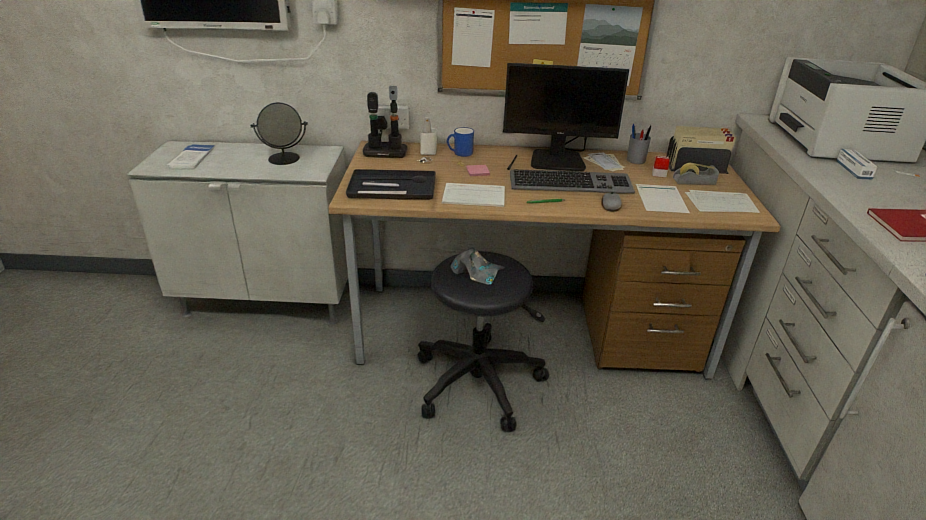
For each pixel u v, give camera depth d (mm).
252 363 2387
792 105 2123
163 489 1879
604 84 2164
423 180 2149
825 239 1752
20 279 2826
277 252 2372
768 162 2148
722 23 2180
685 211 2016
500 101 2373
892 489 1425
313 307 2708
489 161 2328
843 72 2142
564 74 2156
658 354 2332
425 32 2240
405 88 2358
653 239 2053
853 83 2066
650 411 2223
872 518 1491
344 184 2124
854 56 2220
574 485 1941
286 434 2087
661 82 2307
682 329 2261
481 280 2038
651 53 2250
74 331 2516
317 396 2246
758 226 1954
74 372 2308
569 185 2125
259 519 1804
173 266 2428
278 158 2342
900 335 1430
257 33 2262
